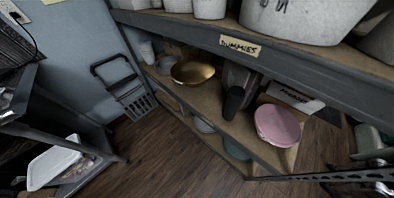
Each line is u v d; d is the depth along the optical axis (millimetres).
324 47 165
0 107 252
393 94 107
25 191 484
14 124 301
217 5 245
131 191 790
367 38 158
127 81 972
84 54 673
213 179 864
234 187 823
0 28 381
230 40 226
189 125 1070
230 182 847
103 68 811
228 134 541
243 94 419
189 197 780
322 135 1095
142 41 879
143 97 1169
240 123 576
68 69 645
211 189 817
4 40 403
